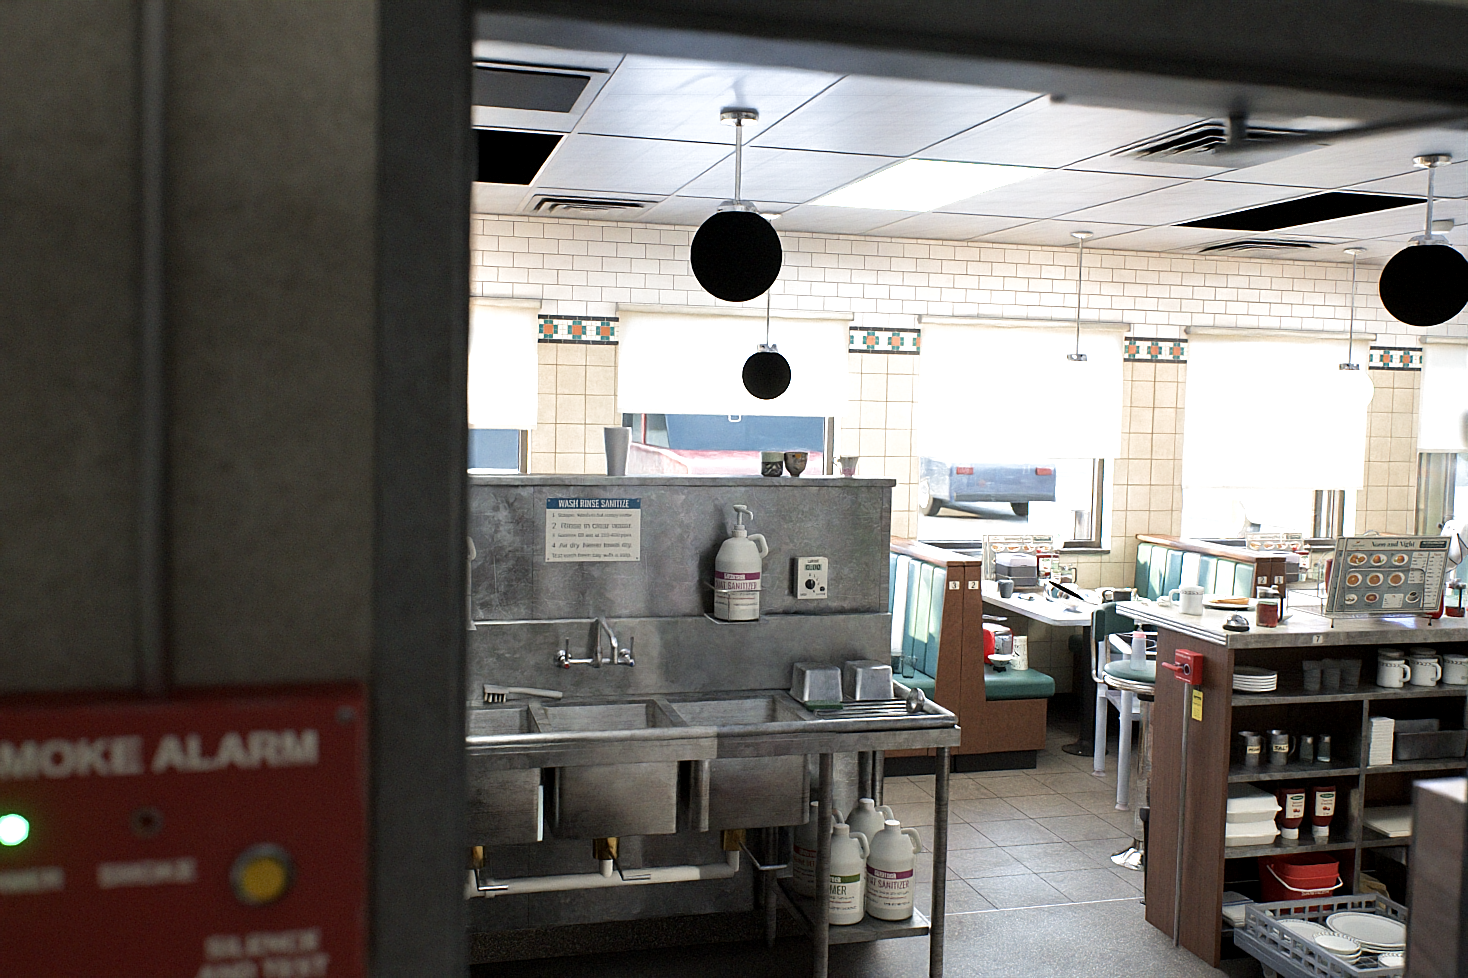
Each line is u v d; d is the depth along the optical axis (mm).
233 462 733
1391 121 989
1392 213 6024
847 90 3867
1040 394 7565
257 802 700
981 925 4520
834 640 4299
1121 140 4505
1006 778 6301
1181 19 862
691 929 4300
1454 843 1249
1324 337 7999
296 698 704
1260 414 7955
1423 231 6562
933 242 7357
